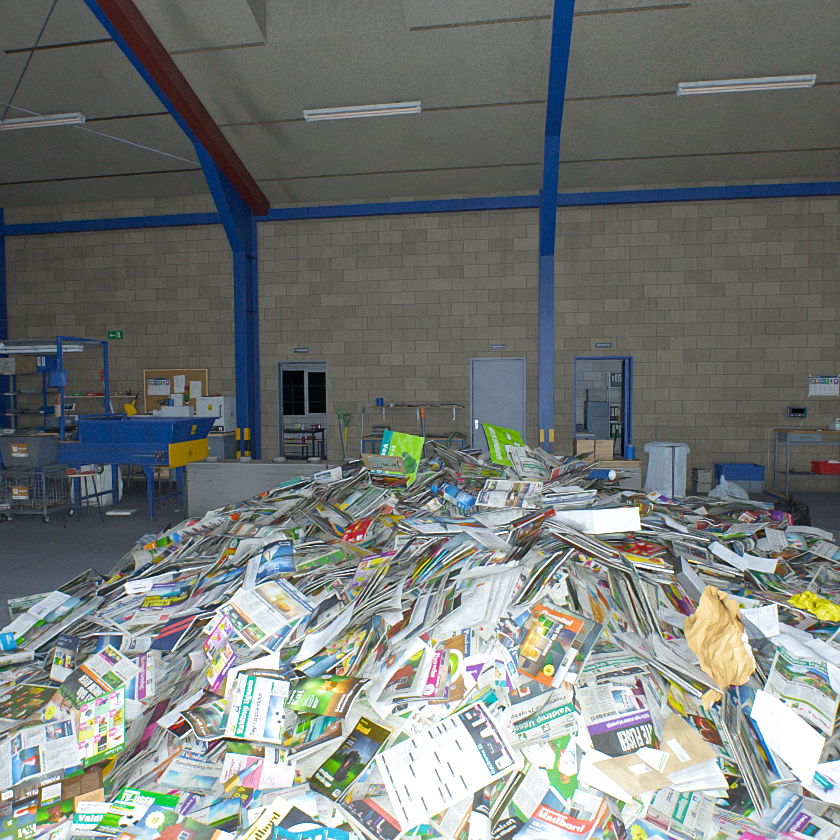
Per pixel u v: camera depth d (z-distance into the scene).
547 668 2.124
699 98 7.446
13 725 2.638
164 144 8.997
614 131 8.087
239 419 9.809
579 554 3.234
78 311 10.678
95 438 7.297
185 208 10.287
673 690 2.412
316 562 3.502
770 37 6.528
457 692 2.167
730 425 9.191
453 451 4.624
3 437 7.115
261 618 2.687
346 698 2.152
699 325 9.183
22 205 10.724
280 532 3.670
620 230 9.279
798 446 9.064
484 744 1.891
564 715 1.994
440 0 6.256
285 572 3.288
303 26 6.783
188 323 10.385
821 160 8.478
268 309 10.163
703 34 6.533
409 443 4.951
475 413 9.911
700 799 2.020
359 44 6.840
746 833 1.983
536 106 7.693
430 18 6.474
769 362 9.064
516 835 1.756
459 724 1.985
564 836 1.737
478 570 2.317
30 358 10.412
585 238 9.361
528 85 7.354
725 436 9.210
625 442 9.636
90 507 8.176
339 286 9.966
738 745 2.038
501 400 9.839
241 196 9.446
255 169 9.164
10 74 7.699
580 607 2.474
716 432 9.226
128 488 9.805
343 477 5.066
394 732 2.124
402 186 9.474
